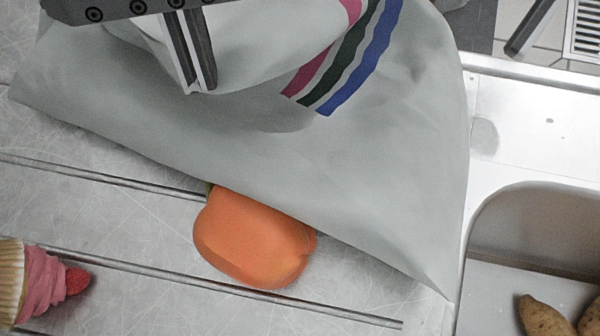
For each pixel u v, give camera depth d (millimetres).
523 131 467
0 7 499
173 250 445
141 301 436
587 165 459
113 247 446
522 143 464
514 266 774
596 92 471
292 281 439
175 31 287
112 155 465
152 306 435
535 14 233
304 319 432
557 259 738
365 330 429
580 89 472
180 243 447
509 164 460
